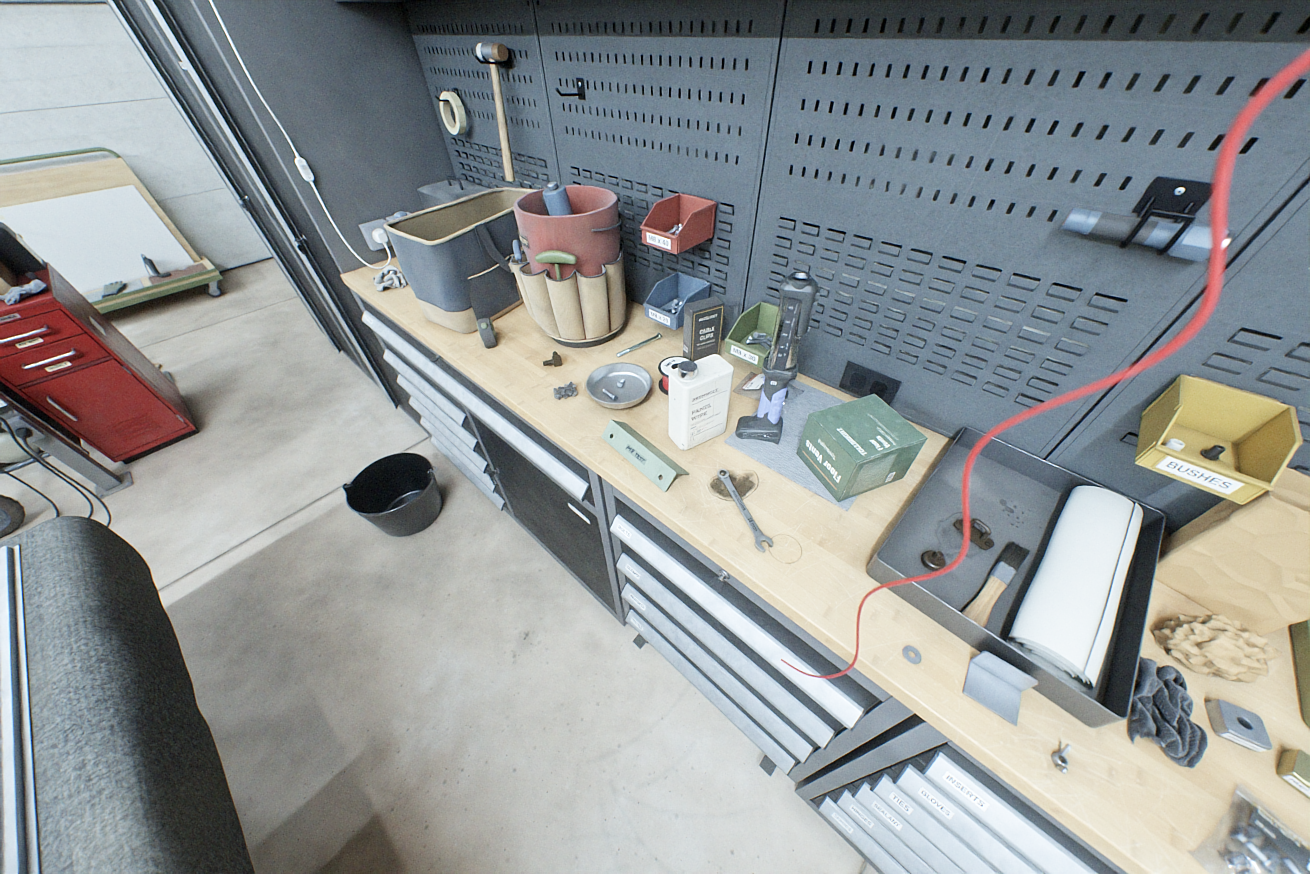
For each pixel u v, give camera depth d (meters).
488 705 1.378
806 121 0.753
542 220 0.908
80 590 0.854
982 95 0.592
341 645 1.519
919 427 0.911
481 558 1.753
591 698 1.386
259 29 1.138
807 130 0.759
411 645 1.515
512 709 1.368
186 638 1.547
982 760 0.528
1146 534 0.698
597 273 1.012
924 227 0.719
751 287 1.013
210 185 3.540
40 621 0.801
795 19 0.687
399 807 1.203
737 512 0.766
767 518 0.756
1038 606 0.590
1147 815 0.471
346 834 1.165
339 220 1.450
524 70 1.129
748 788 1.218
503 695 1.397
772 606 0.705
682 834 1.152
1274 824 0.450
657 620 1.135
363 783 1.243
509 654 1.487
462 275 1.107
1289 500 0.571
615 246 1.019
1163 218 0.543
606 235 0.971
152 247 3.330
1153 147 0.519
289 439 2.278
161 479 2.094
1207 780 0.491
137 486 2.065
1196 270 0.547
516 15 1.051
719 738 1.303
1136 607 0.602
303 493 2.014
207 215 3.605
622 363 1.030
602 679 1.425
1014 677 0.549
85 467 1.950
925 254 0.734
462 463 1.800
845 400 0.979
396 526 1.749
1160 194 0.533
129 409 2.057
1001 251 0.668
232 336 3.043
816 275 0.887
